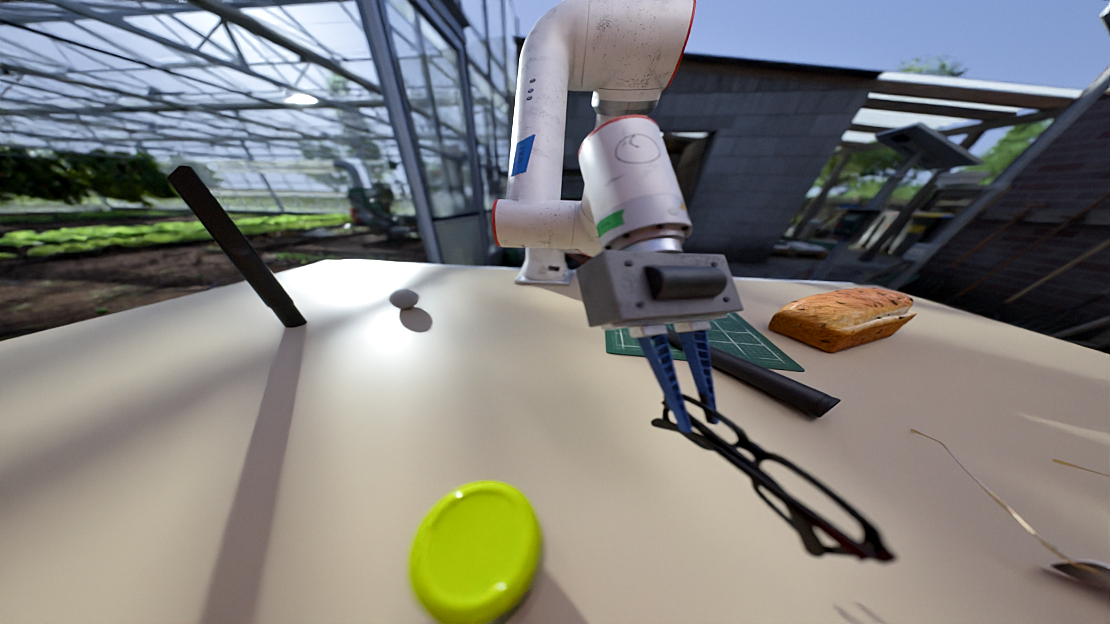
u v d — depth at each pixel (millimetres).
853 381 379
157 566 179
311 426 289
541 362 409
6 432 275
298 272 847
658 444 276
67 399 320
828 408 291
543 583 175
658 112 3148
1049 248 2063
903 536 203
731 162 3361
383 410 312
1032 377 396
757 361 418
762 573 182
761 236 3878
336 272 854
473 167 2280
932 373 401
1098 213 1831
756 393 352
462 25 1833
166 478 234
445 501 139
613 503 222
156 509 211
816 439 285
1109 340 1751
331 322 523
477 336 481
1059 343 496
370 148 7851
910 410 328
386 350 433
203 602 164
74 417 295
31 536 194
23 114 5003
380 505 217
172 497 220
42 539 192
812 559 189
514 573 112
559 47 368
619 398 338
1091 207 1852
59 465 243
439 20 1583
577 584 175
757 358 426
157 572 177
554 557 188
